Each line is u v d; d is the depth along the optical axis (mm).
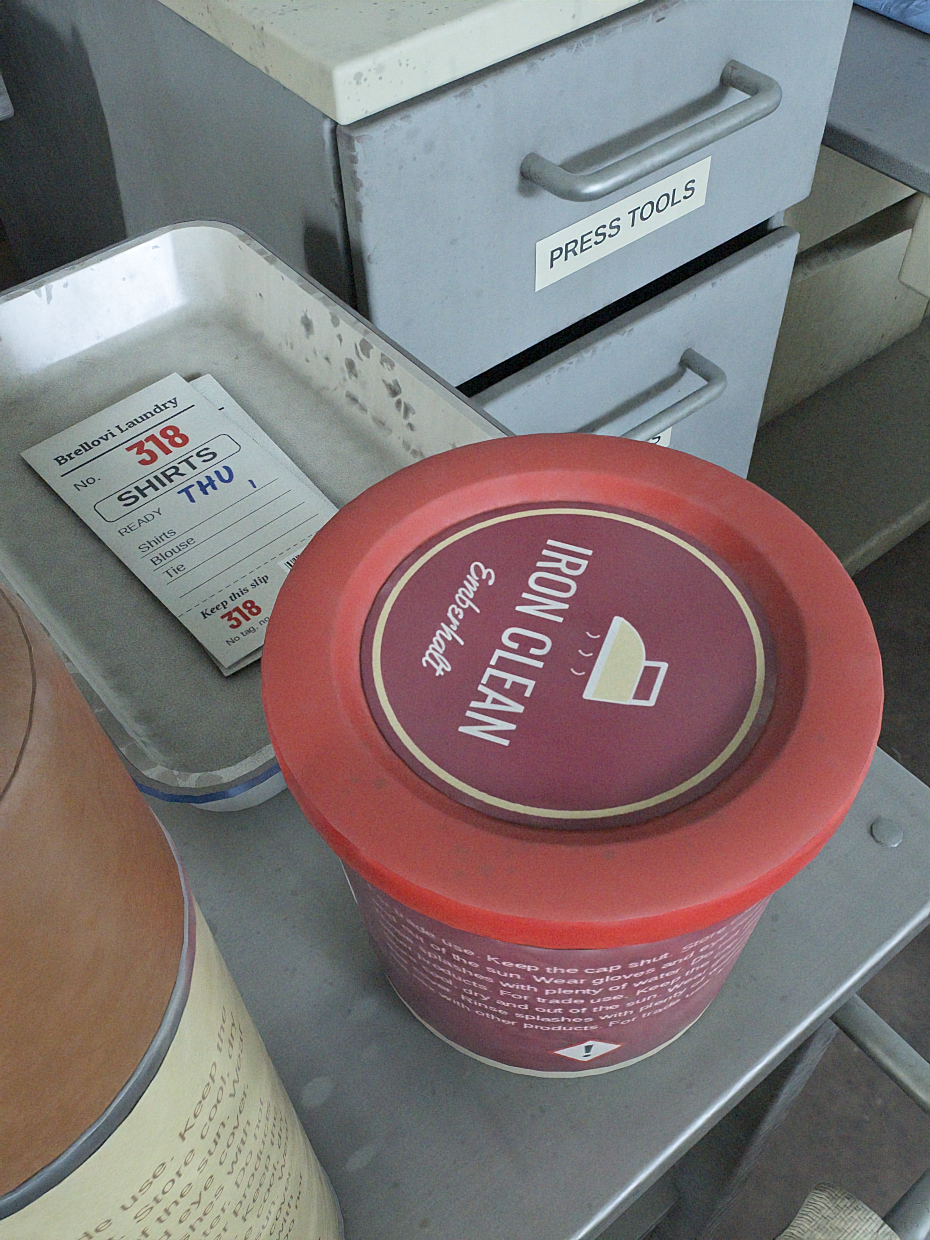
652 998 267
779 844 218
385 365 458
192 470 464
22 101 828
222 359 515
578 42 543
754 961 337
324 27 490
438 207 548
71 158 805
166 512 450
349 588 263
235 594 422
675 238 681
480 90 522
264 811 373
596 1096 314
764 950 339
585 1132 308
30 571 437
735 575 267
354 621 260
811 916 345
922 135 746
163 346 522
